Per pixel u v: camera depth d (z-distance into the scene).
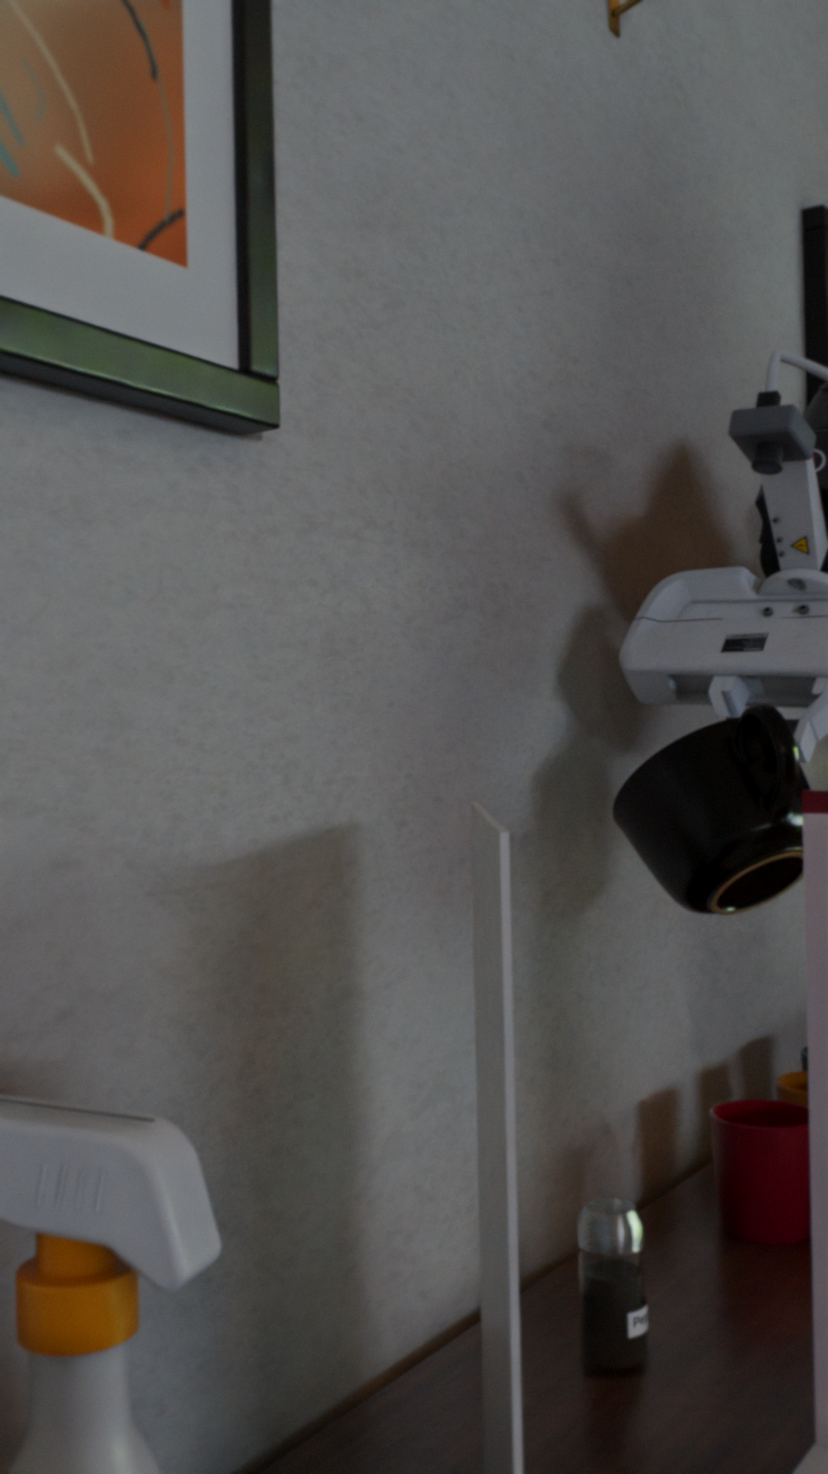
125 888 0.579
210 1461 0.614
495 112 0.850
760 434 0.746
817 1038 0.629
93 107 0.553
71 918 0.554
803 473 0.769
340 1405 0.692
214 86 0.613
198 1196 0.379
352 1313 0.702
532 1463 0.623
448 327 0.800
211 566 0.628
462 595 0.806
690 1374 0.707
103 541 0.573
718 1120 1.110
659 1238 0.901
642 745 1.006
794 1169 1.038
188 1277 0.365
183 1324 0.602
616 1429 0.652
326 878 0.693
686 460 1.086
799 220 1.330
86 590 0.565
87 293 0.548
